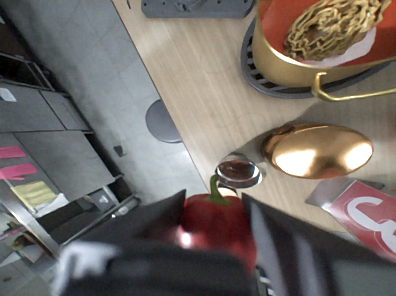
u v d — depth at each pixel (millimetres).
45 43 1284
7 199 840
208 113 239
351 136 143
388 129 162
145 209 64
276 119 203
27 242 1028
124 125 1329
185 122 264
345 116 172
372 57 125
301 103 184
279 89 173
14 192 880
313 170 170
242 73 195
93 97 1335
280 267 53
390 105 154
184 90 238
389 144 167
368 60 127
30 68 1227
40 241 929
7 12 1309
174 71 231
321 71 108
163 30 212
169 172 1358
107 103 1295
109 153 1623
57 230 1358
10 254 1076
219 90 216
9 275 1041
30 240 1014
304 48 136
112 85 1183
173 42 213
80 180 1229
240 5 160
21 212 870
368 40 122
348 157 151
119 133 1406
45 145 1097
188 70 222
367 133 171
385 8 112
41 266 954
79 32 1090
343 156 153
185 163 1228
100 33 1023
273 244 58
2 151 857
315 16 120
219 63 201
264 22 143
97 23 999
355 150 147
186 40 205
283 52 144
